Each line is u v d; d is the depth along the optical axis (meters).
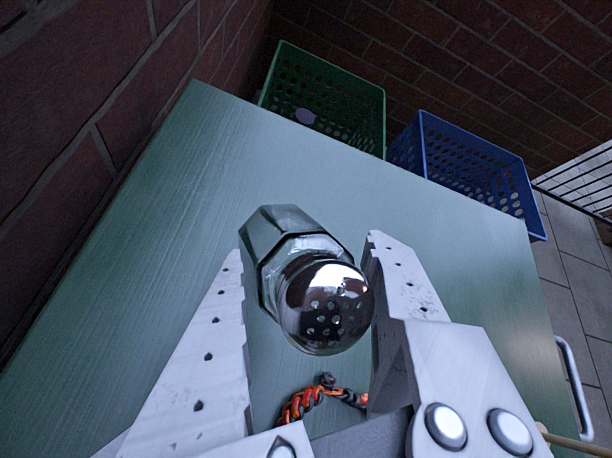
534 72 0.896
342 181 0.290
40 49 0.142
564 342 0.325
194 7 0.306
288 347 0.202
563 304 1.288
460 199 0.355
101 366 0.159
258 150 0.266
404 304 0.073
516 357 0.280
